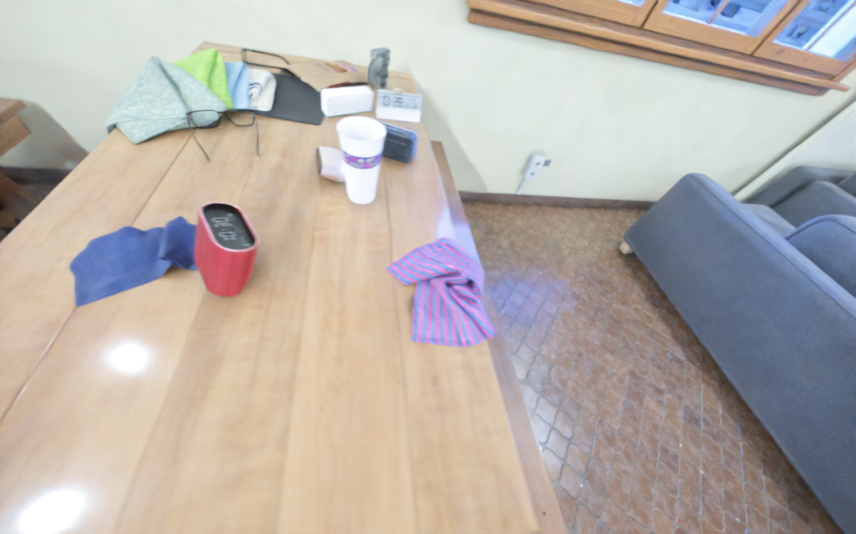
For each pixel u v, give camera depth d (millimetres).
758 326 1233
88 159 583
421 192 723
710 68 1436
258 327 440
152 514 300
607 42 1267
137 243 452
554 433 1116
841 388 1017
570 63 1339
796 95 1679
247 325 438
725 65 1436
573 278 1666
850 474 1000
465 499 358
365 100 892
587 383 1274
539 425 1124
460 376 452
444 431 400
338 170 655
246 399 379
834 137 1870
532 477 633
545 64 1325
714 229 1385
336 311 480
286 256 529
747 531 1034
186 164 627
